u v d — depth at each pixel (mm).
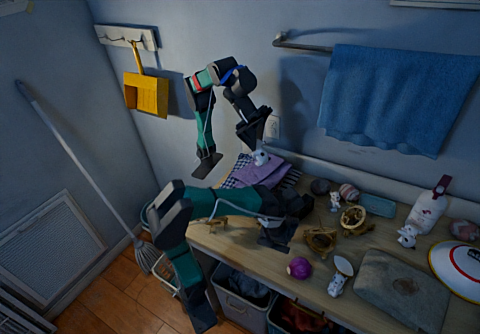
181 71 1283
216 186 1196
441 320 716
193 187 574
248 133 811
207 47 1122
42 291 1565
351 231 949
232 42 1047
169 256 608
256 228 1009
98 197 1722
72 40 1320
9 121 1198
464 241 906
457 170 902
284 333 1148
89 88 1463
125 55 1423
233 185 1070
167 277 1850
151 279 1848
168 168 1929
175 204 526
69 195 1543
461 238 891
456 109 697
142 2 1155
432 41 730
